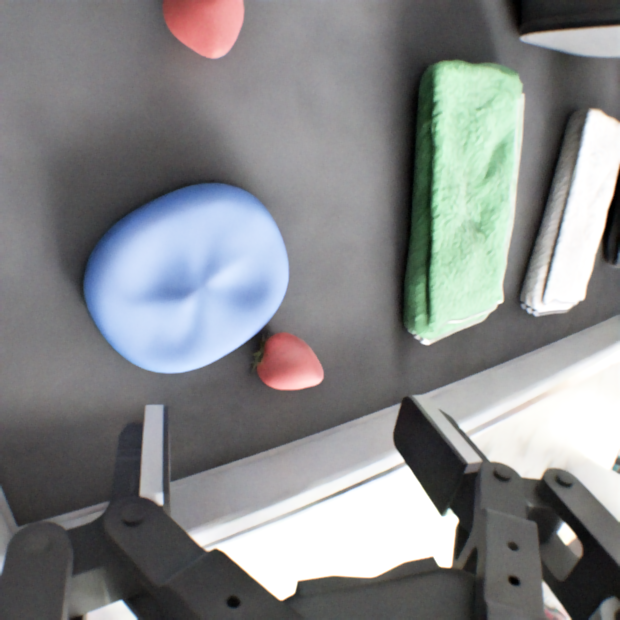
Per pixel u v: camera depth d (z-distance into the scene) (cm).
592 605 9.1
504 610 6.8
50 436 15.6
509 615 6.7
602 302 36.8
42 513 16.4
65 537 7.8
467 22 18.7
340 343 21.6
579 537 9.9
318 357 21.1
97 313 13.8
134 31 12.4
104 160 13.4
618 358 55.6
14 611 6.2
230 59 14.3
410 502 37.7
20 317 13.7
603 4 15.4
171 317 15.0
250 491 19.4
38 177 12.6
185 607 6.6
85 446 16.5
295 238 18.2
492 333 28.4
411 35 17.5
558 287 27.4
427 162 18.9
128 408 16.9
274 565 31.1
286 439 22.0
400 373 24.8
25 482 15.6
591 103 26.0
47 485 16.1
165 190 14.8
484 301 23.5
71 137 12.7
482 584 7.7
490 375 29.5
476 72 17.6
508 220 22.1
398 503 36.7
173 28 11.8
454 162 18.8
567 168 25.0
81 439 16.3
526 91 22.3
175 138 14.3
